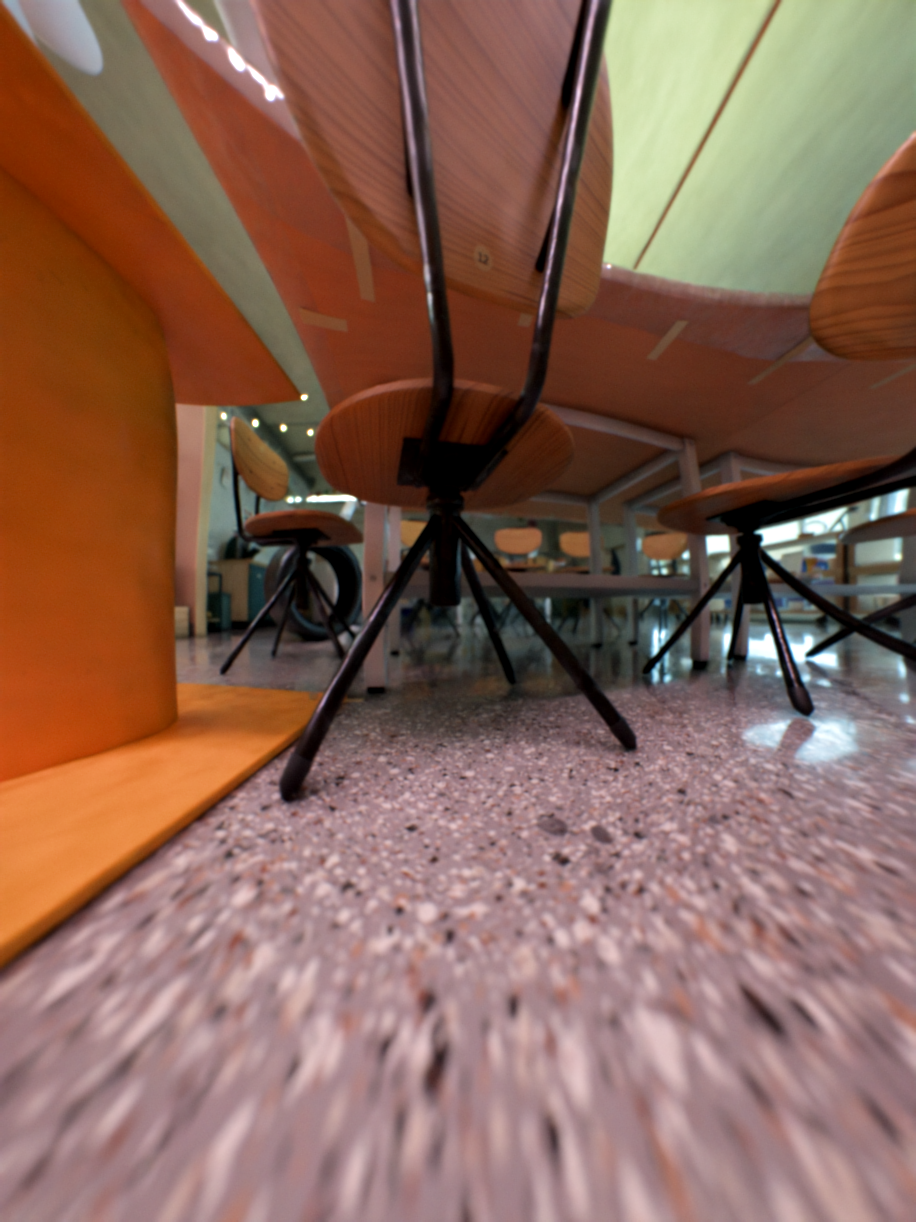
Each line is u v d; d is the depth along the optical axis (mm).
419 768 328
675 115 2033
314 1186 94
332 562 2123
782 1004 123
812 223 2555
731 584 912
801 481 447
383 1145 96
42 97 268
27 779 267
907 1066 121
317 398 4231
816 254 2721
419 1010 111
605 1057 105
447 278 282
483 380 657
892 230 396
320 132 254
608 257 2453
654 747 348
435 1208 91
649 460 1020
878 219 394
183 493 1812
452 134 271
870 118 2273
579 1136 96
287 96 253
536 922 137
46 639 275
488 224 286
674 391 636
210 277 323
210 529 2845
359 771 311
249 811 217
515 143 289
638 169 2131
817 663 757
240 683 655
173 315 360
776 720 380
